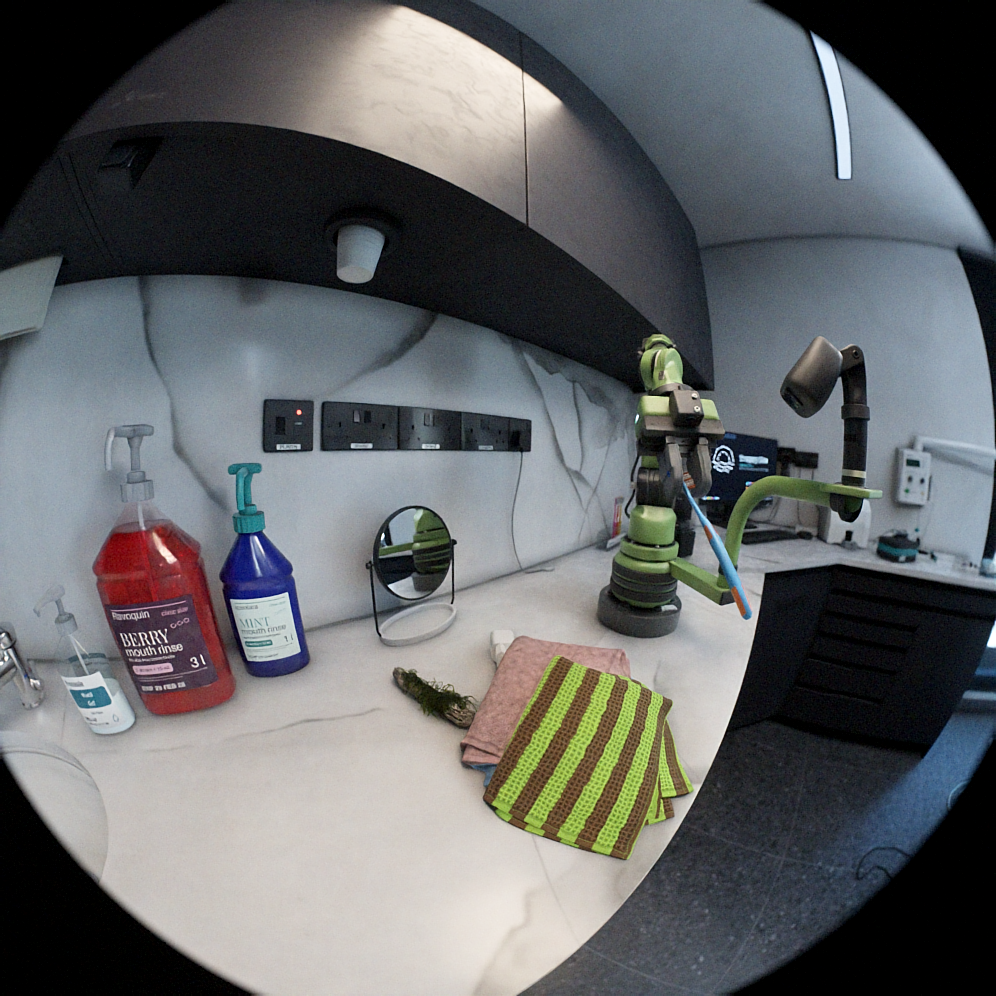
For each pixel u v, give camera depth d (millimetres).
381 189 237
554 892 117
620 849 149
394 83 141
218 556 392
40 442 144
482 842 174
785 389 219
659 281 564
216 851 83
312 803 184
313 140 132
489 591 741
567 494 985
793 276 1072
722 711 304
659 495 533
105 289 181
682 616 586
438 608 631
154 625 214
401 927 77
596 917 86
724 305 1462
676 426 305
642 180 527
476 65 184
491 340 715
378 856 145
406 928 77
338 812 183
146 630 205
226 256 281
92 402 215
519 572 867
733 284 1381
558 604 676
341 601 547
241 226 232
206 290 314
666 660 446
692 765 232
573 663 325
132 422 274
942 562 442
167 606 230
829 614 836
